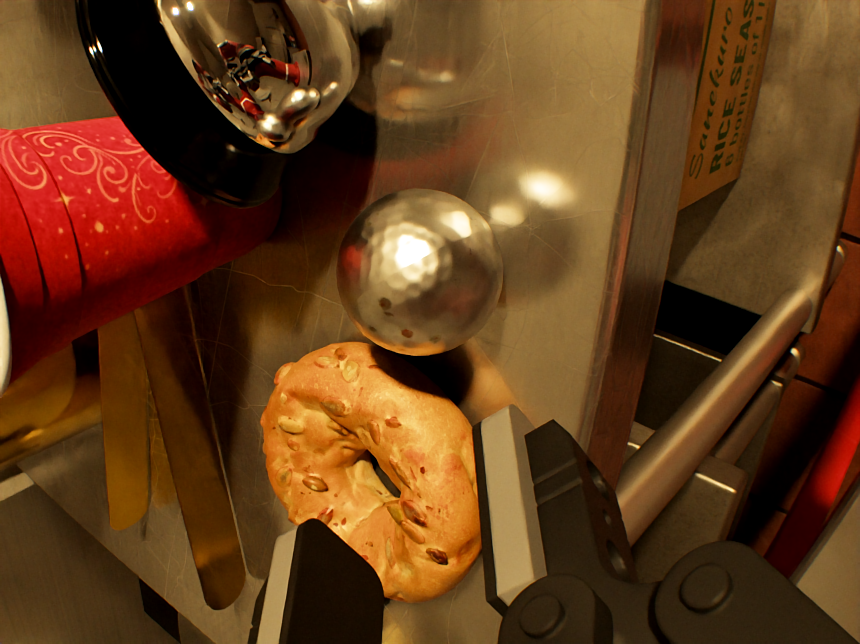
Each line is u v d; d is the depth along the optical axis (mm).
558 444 110
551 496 105
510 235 206
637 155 175
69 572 984
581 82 175
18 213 189
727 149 652
